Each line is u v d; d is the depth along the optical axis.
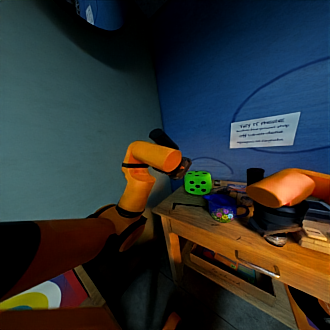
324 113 0.503
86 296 0.371
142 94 0.768
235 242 0.339
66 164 0.450
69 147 0.454
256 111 0.624
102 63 0.539
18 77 0.340
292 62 0.502
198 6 0.607
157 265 0.884
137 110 0.740
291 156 0.609
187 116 0.845
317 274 0.250
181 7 0.647
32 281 0.110
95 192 0.551
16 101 0.340
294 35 0.476
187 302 0.663
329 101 0.485
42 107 0.385
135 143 0.243
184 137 0.918
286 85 0.534
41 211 0.400
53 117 0.410
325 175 0.195
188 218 0.458
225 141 0.762
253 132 0.661
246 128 0.672
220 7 0.564
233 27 0.563
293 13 0.460
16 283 0.097
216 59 0.641
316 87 0.491
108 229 0.215
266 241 0.327
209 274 0.669
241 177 0.785
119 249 0.219
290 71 0.514
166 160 0.192
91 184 0.533
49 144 0.406
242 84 0.617
